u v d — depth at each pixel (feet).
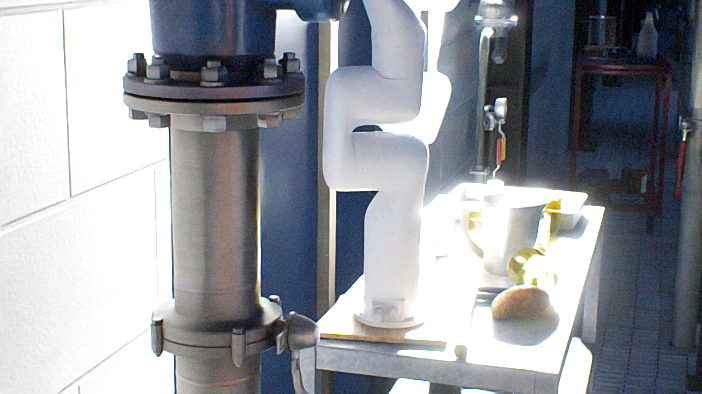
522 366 5.607
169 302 4.480
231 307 4.217
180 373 4.335
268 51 4.068
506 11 11.206
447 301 6.509
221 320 4.214
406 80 5.796
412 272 6.069
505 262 7.092
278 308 4.421
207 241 4.148
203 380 4.269
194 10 3.899
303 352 5.898
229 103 3.873
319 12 3.885
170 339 4.196
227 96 3.865
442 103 6.934
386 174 5.899
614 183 20.412
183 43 3.942
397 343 5.913
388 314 6.066
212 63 3.871
